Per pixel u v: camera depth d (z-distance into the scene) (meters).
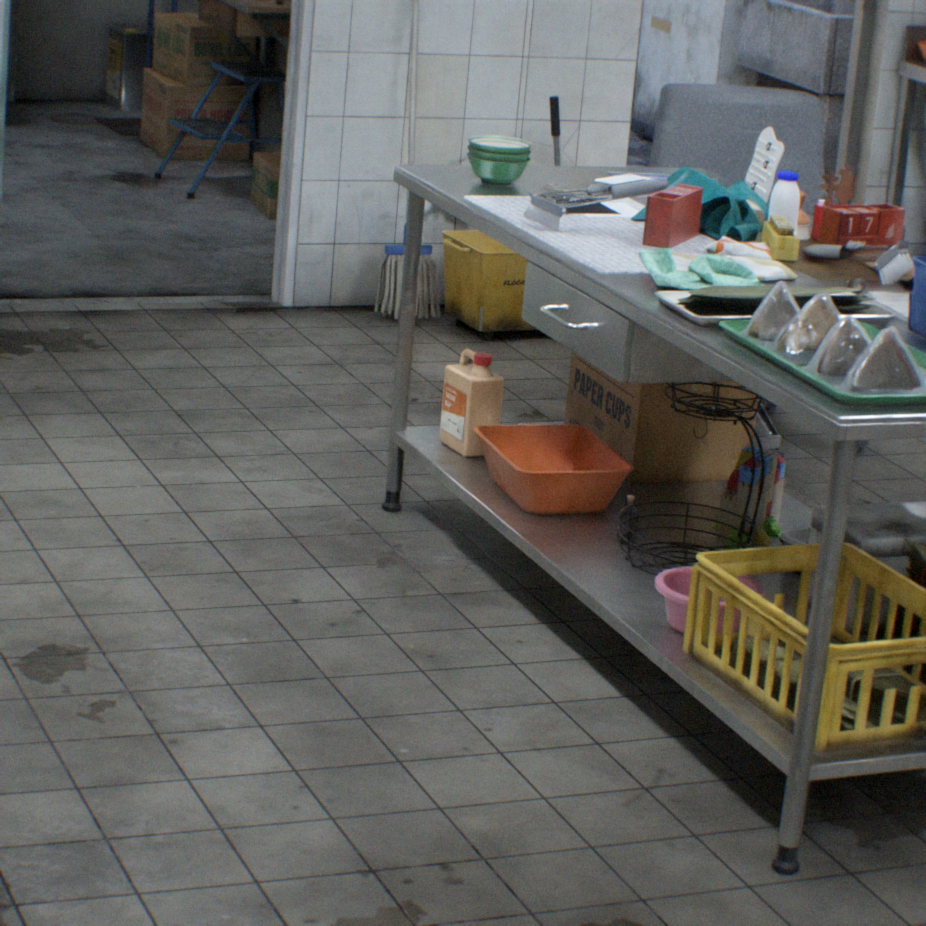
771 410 6.936
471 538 5.692
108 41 10.994
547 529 5.173
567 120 7.814
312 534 5.624
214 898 3.897
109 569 5.290
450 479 5.460
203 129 9.184
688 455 5.550
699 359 4.304
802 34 9.871
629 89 7.863
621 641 5.142
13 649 4.812
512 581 5.438
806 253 5.021
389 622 5.135
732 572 4.527
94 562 5.323
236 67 9.272
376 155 7.604
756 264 4.802
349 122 7.537
